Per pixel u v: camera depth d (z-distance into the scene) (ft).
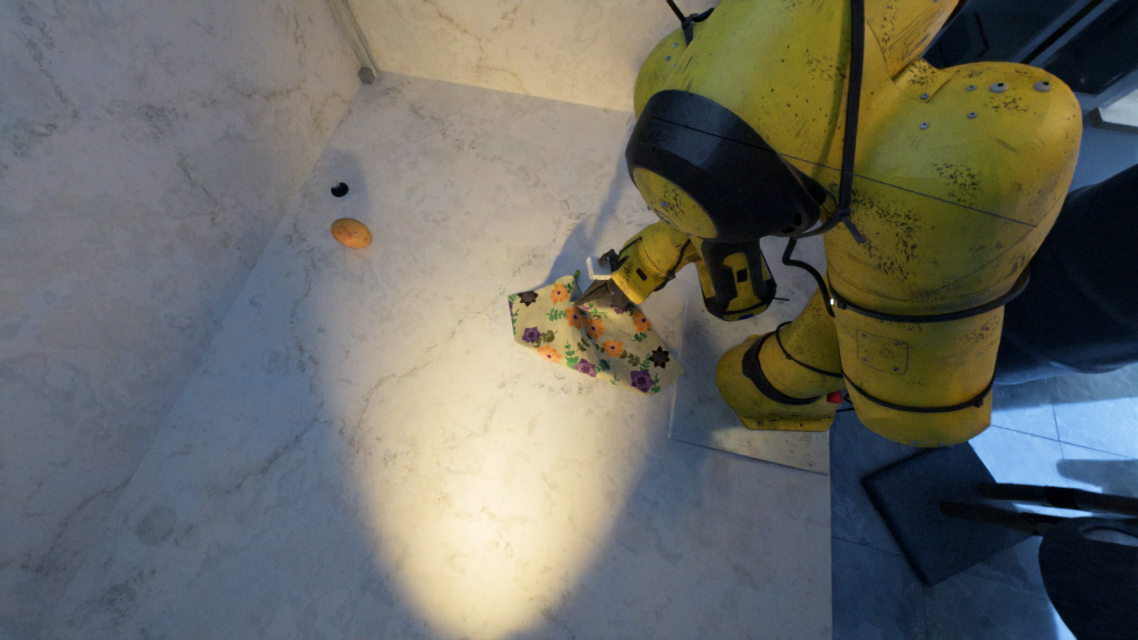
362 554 2.060
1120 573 2.577
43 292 1.694
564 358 2.366
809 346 1.588
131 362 2.078
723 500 2.147
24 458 1.747
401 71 3.336
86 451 1.966
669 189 0.680
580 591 1.997
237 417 2.318
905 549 4.574
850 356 1.177
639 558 2.049
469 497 2.157
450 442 2.262
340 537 2.089
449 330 2.511
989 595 4.463
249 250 2.617
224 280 2.489
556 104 3.223
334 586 2.009
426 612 1.967
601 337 2.480
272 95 2.544
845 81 0.571
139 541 2.086
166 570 2.037
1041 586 4.493
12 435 1.694
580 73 2.972
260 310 2.567
